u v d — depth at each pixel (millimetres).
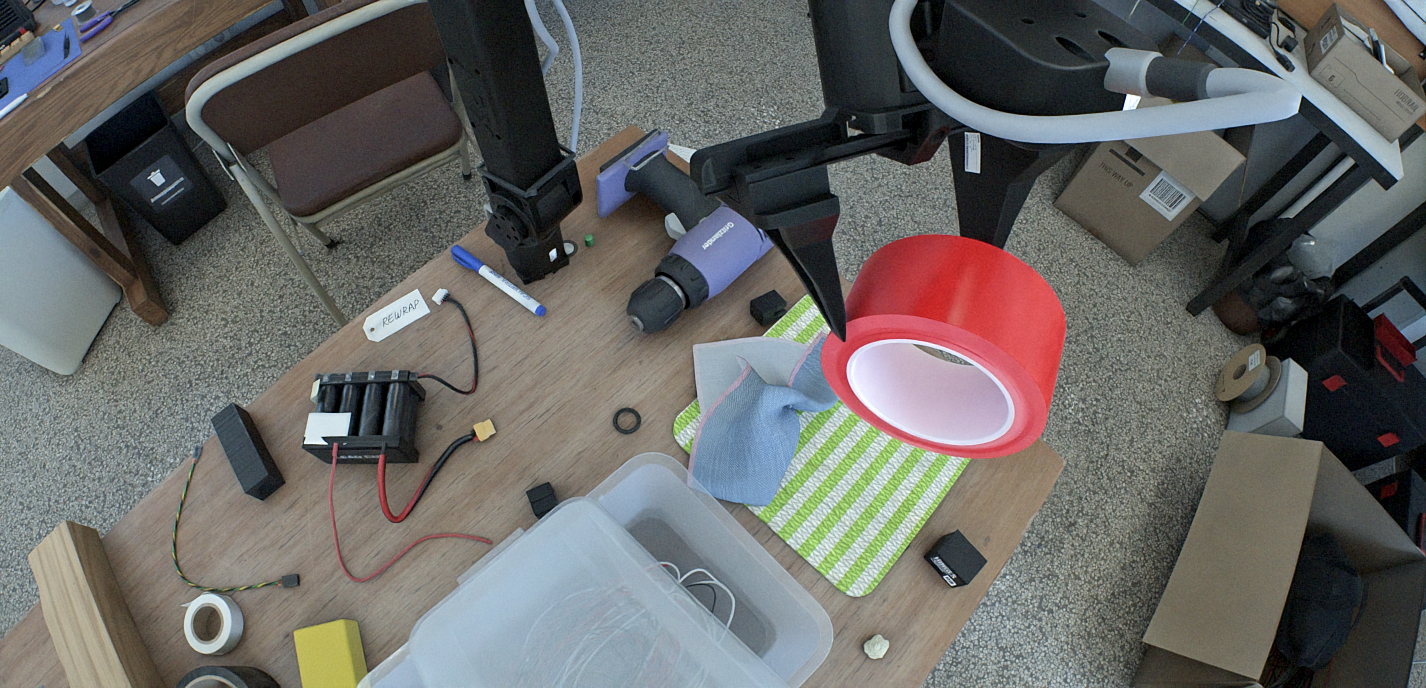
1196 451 1330
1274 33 1047
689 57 1897
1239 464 1077
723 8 2053
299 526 484
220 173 1609
